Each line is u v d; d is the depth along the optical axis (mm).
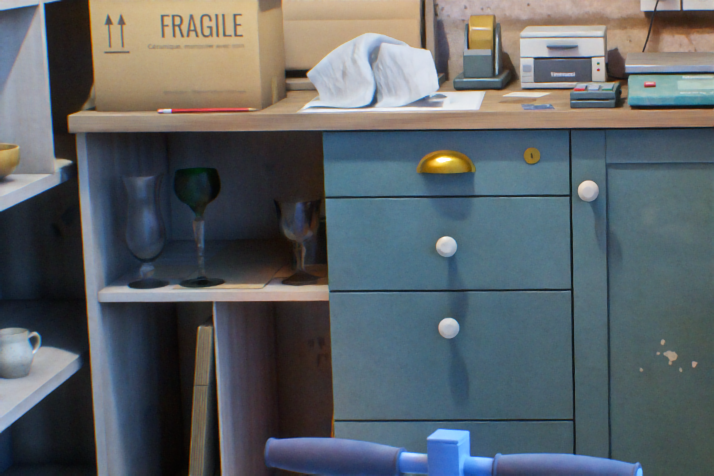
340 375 3309
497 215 3244
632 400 3303
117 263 3451
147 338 3651
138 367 3586
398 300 3279
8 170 3101
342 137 3228
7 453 3908
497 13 3754
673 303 3267
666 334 3278
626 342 3283
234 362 3489
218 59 3251
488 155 3225
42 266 3860
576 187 3230
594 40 3534
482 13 3755
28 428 3927
